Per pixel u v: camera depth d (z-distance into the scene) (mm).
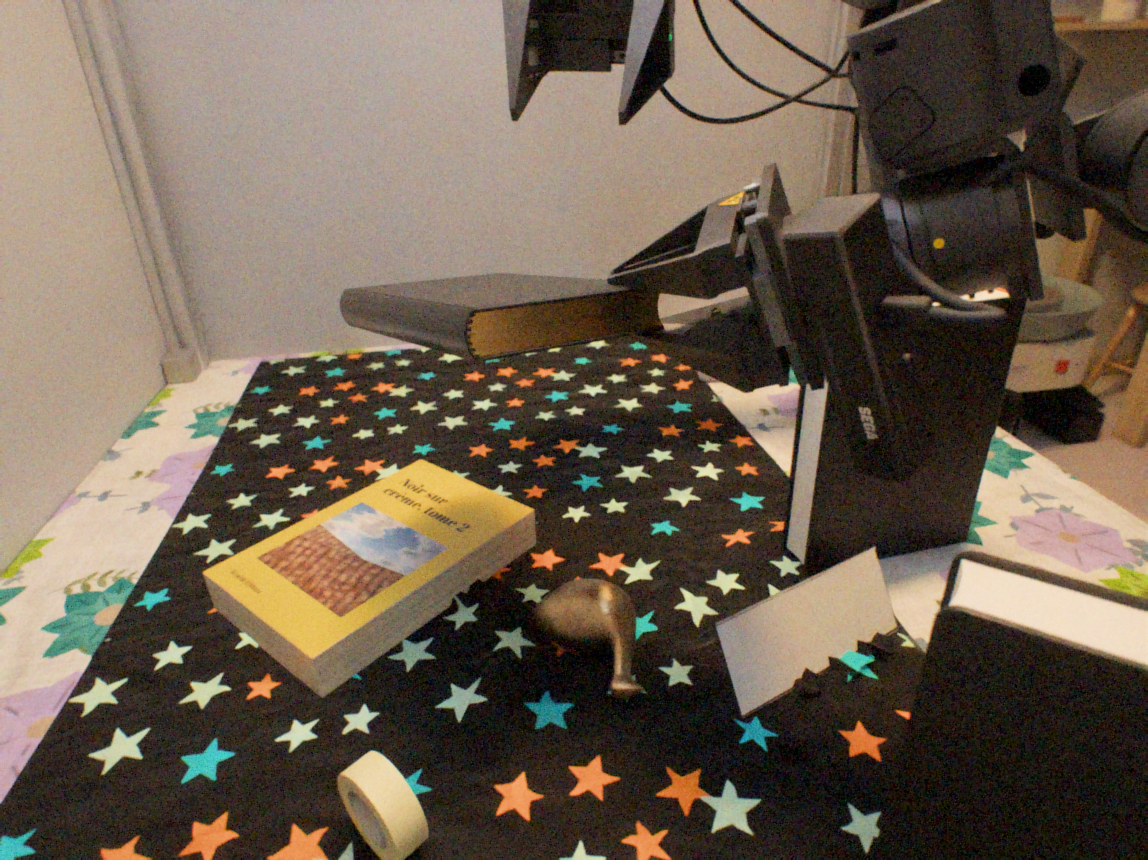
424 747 455
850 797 416
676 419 854
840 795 417
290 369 1033
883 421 300
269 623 506
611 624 494
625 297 414
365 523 613
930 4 283
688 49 988
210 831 409
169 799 428
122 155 904
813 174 1093
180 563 633
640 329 426
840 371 299
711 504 690
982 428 575
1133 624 233
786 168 1083
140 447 833
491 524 606
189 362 992
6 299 671
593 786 427
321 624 503
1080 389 2293
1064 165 303
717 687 486
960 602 244
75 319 786
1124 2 2008
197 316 1033
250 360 1072
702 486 720
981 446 583
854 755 440
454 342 372
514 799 416
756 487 715
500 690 481
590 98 996
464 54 948
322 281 1049
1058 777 241
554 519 676
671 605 546
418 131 980
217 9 884
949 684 250
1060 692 229
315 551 580
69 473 745
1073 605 241
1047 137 312
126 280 913
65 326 765
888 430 301
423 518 617
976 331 533
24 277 702
